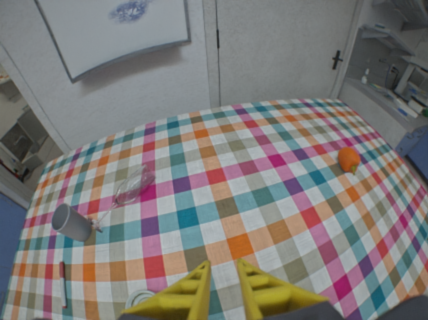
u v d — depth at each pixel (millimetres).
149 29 412
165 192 408
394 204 312
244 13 444
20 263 231
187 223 353
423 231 222
